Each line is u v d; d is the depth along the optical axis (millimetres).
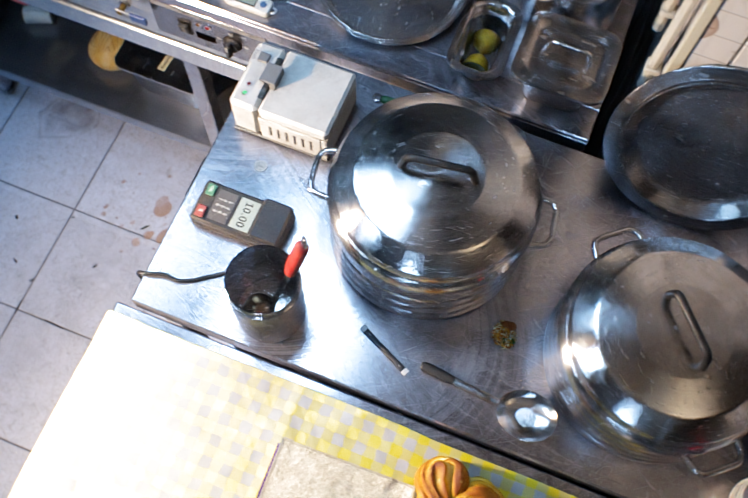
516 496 1387
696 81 1347
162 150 2606
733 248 1550
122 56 2312
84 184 2561
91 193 2551
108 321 1472
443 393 1445
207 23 1776
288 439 1406
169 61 2314
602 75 1543
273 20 1689
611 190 1585
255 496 1377
